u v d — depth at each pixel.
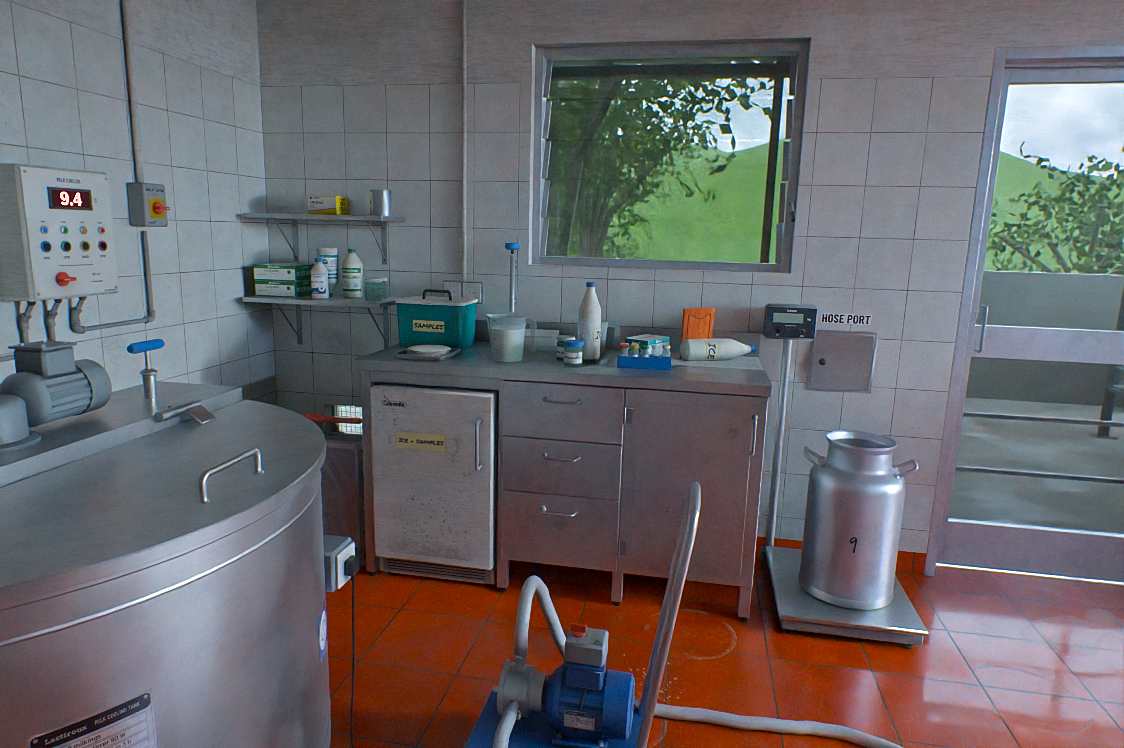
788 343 2.890
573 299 3.090
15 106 2.064
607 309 3.070
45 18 2.140
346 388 3.381
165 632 1.050
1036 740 2.030
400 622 2.554
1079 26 2.551
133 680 1.021
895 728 2.065
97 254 2.219
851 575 2.529
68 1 2.213
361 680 2.221
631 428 2.538
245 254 3.156
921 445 2.922
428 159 3.100
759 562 3.098
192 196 2.805
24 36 2.078
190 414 1.625
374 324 3.293
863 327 2.881
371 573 2.887
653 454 2.539
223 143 2.966
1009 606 2.777
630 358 2.641
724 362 2.821
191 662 1.092
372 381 2.727
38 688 0.936
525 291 3.125
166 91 2.636
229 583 1.141
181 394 1.753
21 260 1.996
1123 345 2.808
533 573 2.945
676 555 1.792
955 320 2.810
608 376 2.509
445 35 2.988
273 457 1.402
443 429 2.664
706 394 2.464
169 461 1.363
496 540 2.774
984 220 2.821
